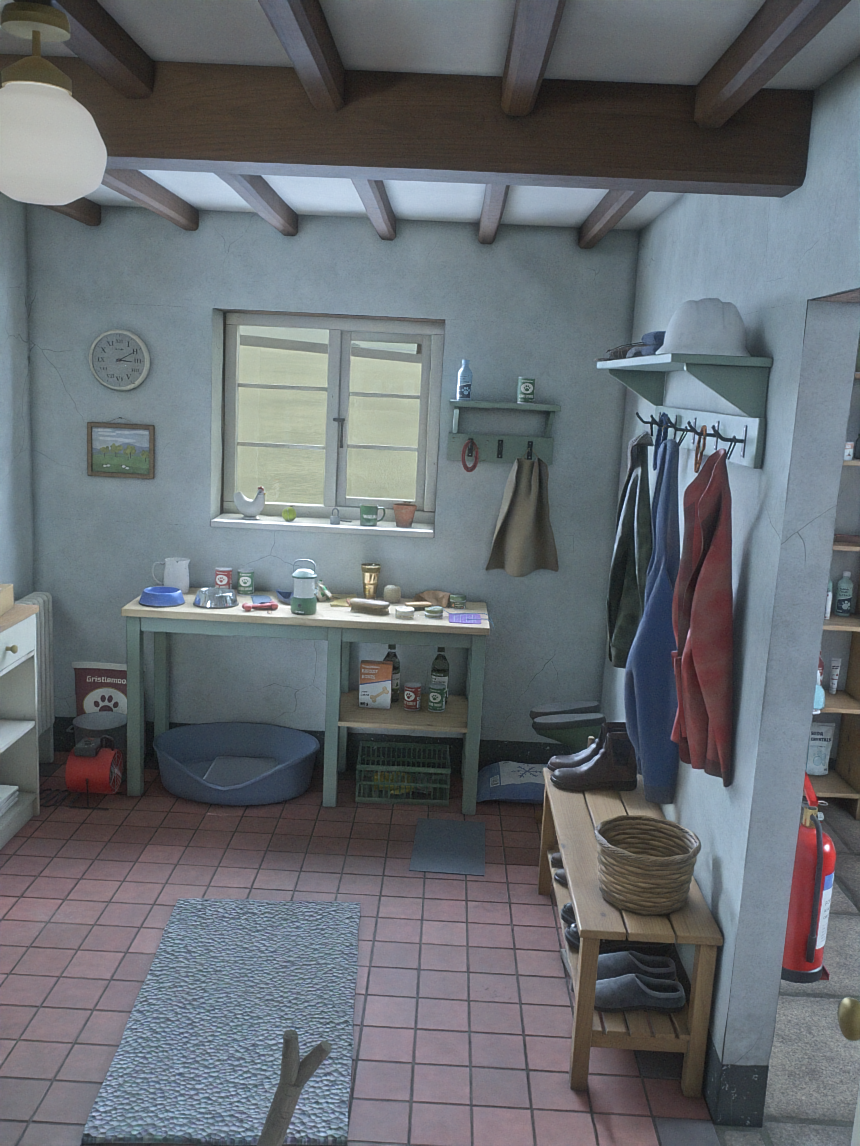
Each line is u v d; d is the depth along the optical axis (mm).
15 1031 2859
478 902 3691
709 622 2572
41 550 4746
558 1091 2723
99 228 4479
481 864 3973
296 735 4766
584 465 4614
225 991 3071
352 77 2305
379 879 3825
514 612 4748
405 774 4481
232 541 4719
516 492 4524
